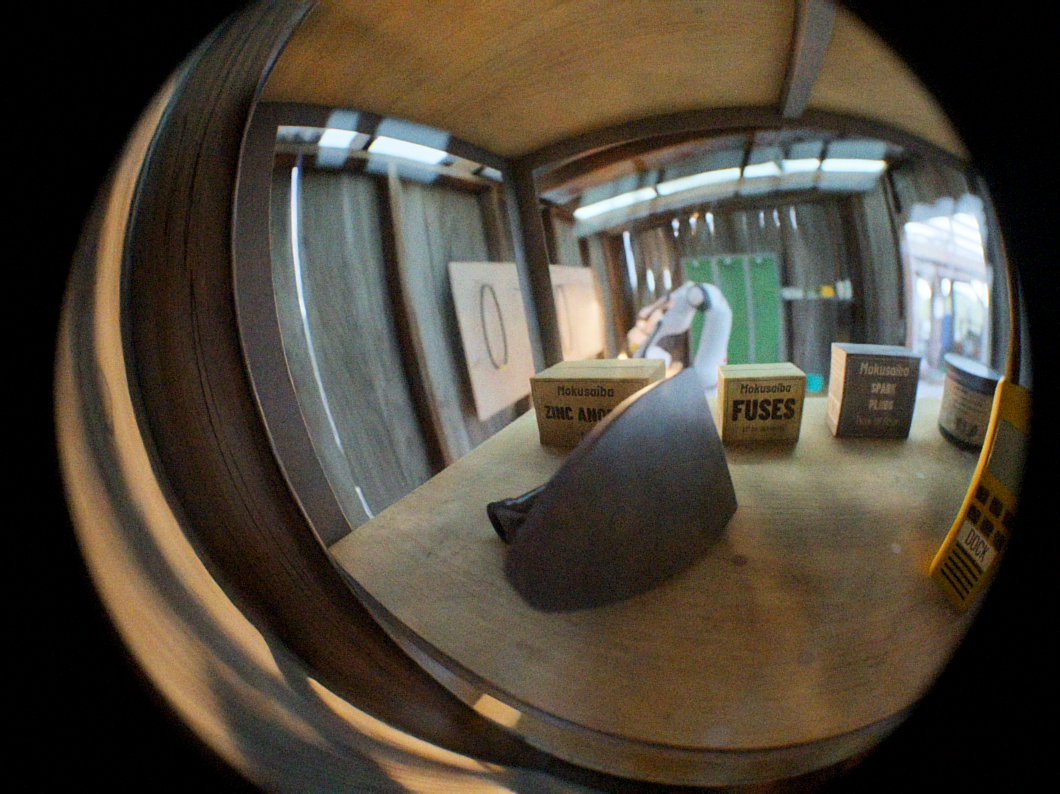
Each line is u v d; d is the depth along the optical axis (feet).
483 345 4.178
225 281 0.384
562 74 0.662
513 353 4.774
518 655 0.369
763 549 0.455
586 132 1.121
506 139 1.114
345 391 2.787
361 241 2.798
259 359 0.527
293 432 0.610
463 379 4.323
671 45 0.449
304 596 0.506
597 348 7.851
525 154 1.306
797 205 6.482
